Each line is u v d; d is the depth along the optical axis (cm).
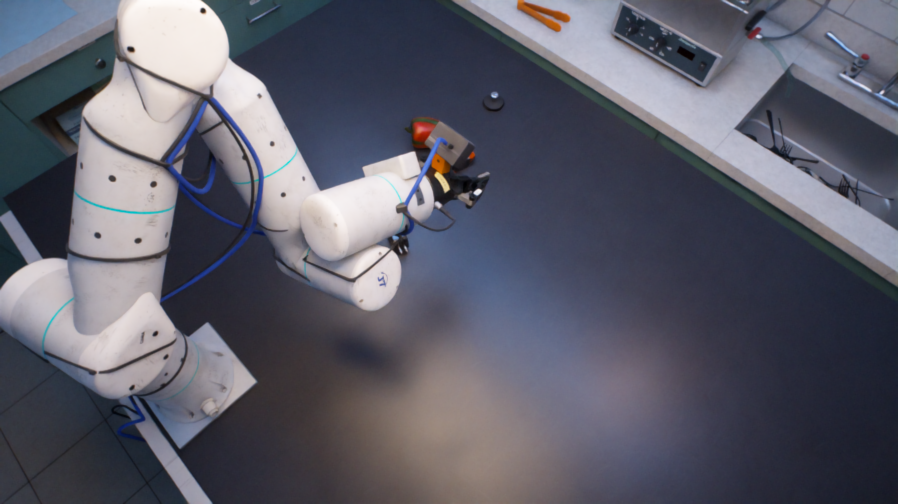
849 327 105.5
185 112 53.9
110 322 58.1
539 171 124.6
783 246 115.0
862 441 94.3
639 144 129.1
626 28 141.4
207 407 91.3
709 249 114.4
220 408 95.2
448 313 106.4
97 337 58.0
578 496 89.7
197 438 93.7
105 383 58.5
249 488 89.7
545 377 100.0
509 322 105.5
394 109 134.0
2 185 160.5
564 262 112.4
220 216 78.4
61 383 185.5
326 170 124.1
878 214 146.6
